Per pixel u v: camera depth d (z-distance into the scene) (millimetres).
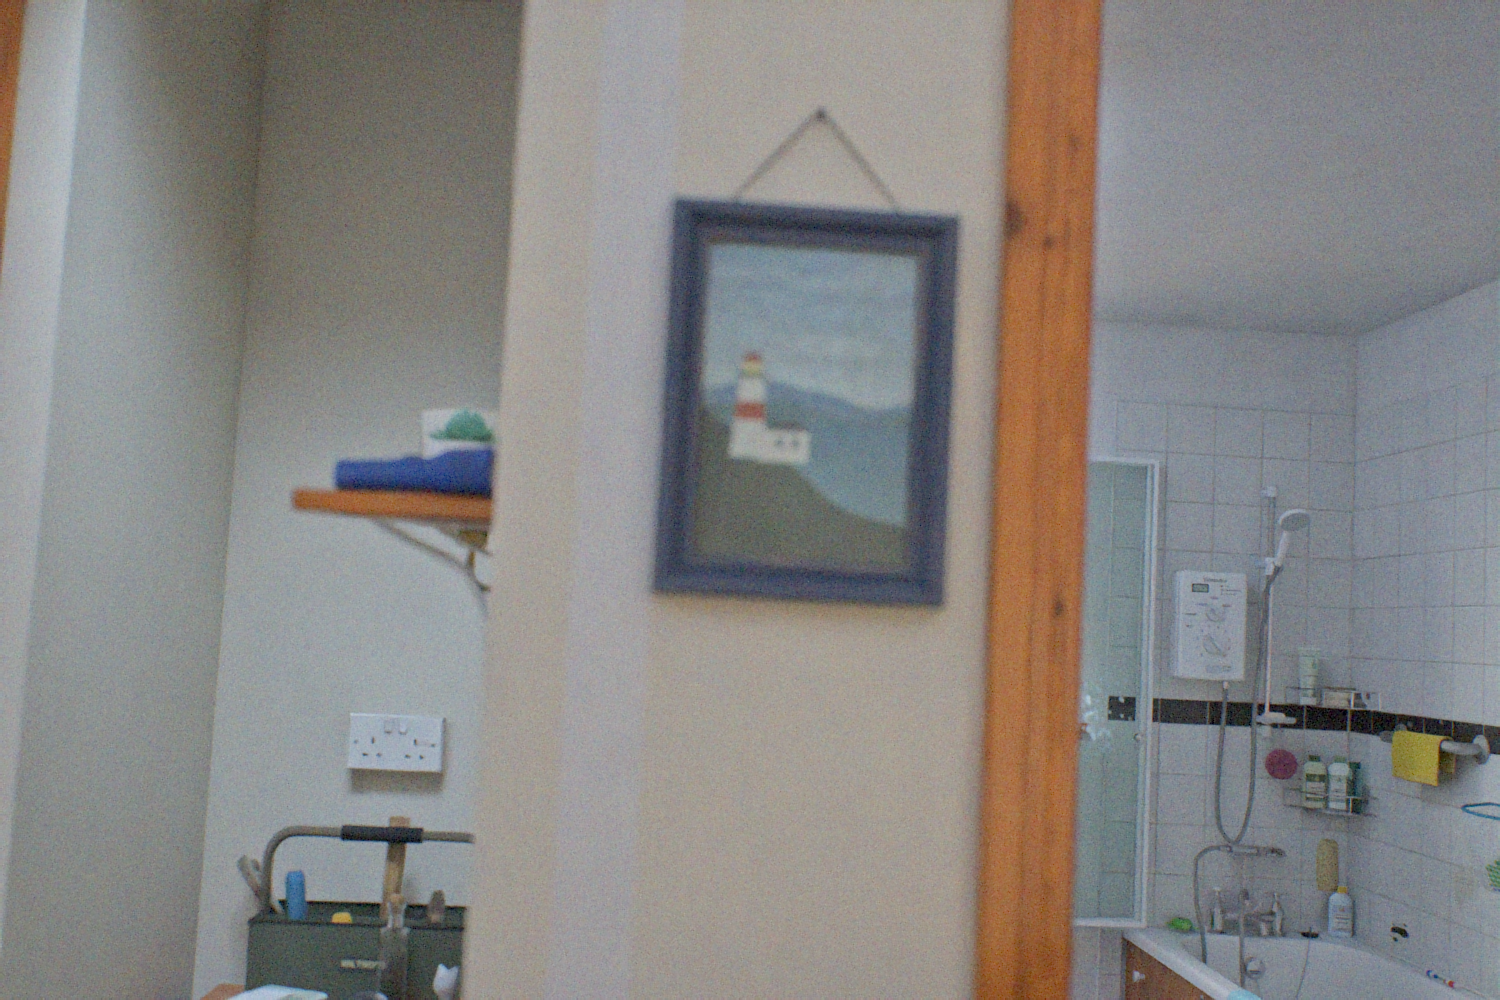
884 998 1100
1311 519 4628
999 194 1153
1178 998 4030
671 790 1103
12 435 1662
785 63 1151
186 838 2243
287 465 2390
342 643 2373
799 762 1110
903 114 1154
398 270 2425
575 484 1116
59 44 1699
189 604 2196
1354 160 3029
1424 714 4137
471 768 2370
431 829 2359
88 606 1812
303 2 2450
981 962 1087
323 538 2384
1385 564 4409
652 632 1111
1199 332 4666
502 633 1104
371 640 2376
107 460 1847
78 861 1825
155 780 2090
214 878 2333
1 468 1659
